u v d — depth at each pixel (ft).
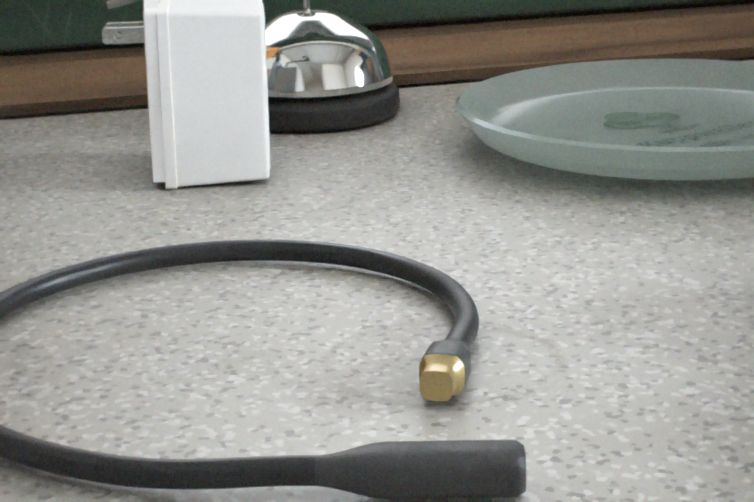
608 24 2.894
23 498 1.257
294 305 1.679
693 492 1.236
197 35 2.080
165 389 1.466
